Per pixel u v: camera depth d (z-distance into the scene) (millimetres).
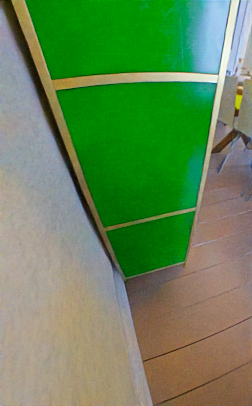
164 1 195
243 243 1060
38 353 133
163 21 214
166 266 876
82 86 247
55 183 287
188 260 978
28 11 163
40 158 238
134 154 382
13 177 162
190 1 202
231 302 811
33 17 168
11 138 166
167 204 544
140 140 361
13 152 167
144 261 766
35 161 220
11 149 164
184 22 221
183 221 638
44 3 162
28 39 181
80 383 184
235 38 2152
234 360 637
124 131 334
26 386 107
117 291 669
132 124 328
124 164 393
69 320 215
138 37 221
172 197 528
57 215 271
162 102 312
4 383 91
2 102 155
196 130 382
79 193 459
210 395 556
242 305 798
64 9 173
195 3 205
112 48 223
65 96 251
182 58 261
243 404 532
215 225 1161
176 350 669
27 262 159
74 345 204
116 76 252
